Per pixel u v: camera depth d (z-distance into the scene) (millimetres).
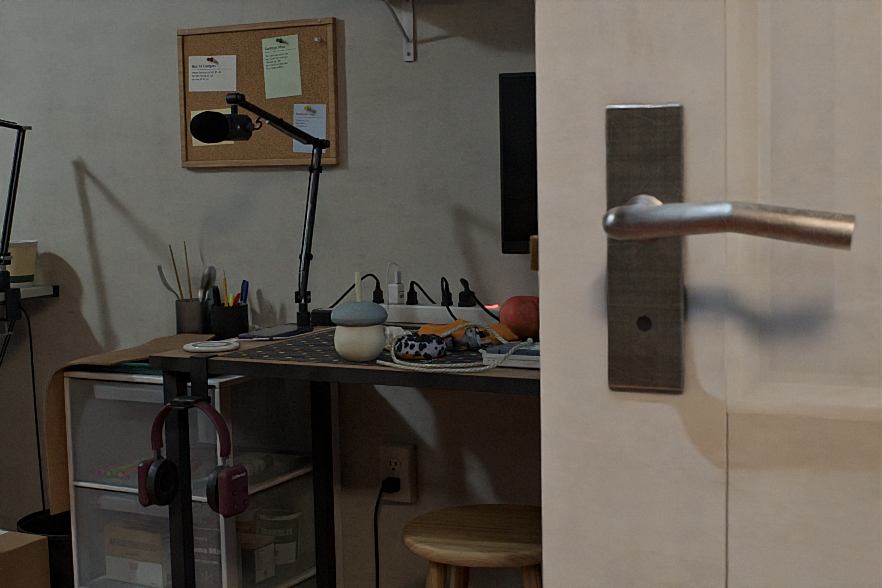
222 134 2350
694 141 707
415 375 2053
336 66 2801
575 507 755
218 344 2343
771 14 695
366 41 2768
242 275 2964
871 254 678
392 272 2790
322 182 2848
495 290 2686
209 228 2993
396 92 2747
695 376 718
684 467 726
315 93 2821
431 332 2368
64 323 3216
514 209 2448
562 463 756
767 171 704
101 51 3089
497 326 2333
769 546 710
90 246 3156
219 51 2923
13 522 3356
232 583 2545
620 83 721
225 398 2513
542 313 753
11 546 2735
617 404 739
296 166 2874
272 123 2515
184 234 3027
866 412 684
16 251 3117
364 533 2881
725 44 696
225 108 2930
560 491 758
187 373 2329
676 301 714
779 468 704
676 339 716
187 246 3026
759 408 707
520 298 2367
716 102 700
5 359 3316
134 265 3101
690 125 707
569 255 743
